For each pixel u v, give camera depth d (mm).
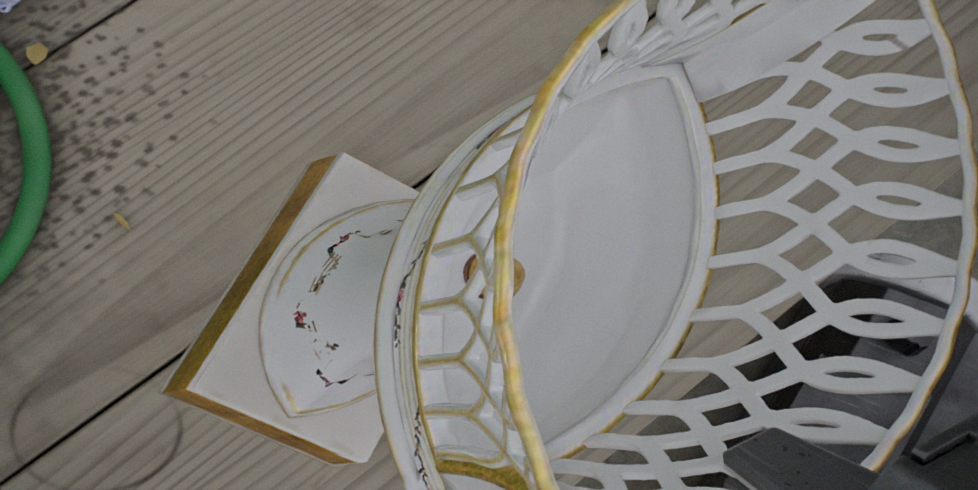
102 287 798
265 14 858
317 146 837
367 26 863
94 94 831
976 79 899
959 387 1555
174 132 830
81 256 802
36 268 797
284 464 781
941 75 897
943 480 344
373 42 860
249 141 833
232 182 825
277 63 850
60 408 776
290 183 828
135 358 789
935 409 1544
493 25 873
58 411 776
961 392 1553
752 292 840
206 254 810
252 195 824
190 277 806
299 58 852
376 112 847
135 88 835
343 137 840
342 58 855
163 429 779
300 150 835
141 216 813
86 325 791
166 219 814
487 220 433
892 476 349
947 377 1541
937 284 1556
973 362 1565
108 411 779
